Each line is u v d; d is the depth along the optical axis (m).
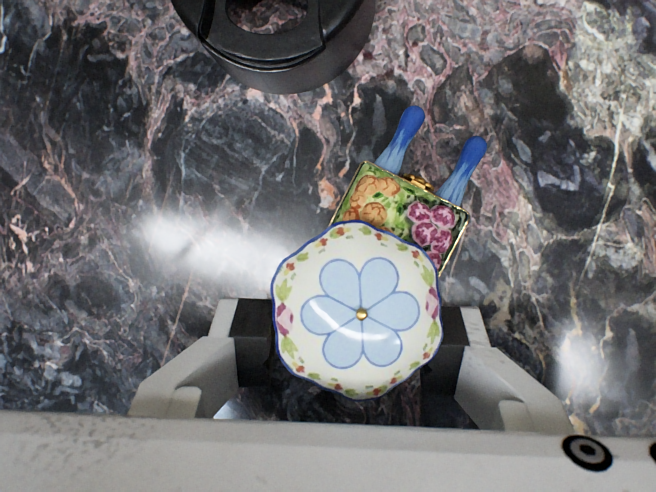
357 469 0.093
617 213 0.192
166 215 0.207
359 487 0.090
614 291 0.192
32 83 0.212
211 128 0.205
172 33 0.207
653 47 0.191
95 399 0.209
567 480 0.092
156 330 0.207
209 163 0.205
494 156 0.196
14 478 0.091
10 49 0.212
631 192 0.192
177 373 0.121
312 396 0.202
